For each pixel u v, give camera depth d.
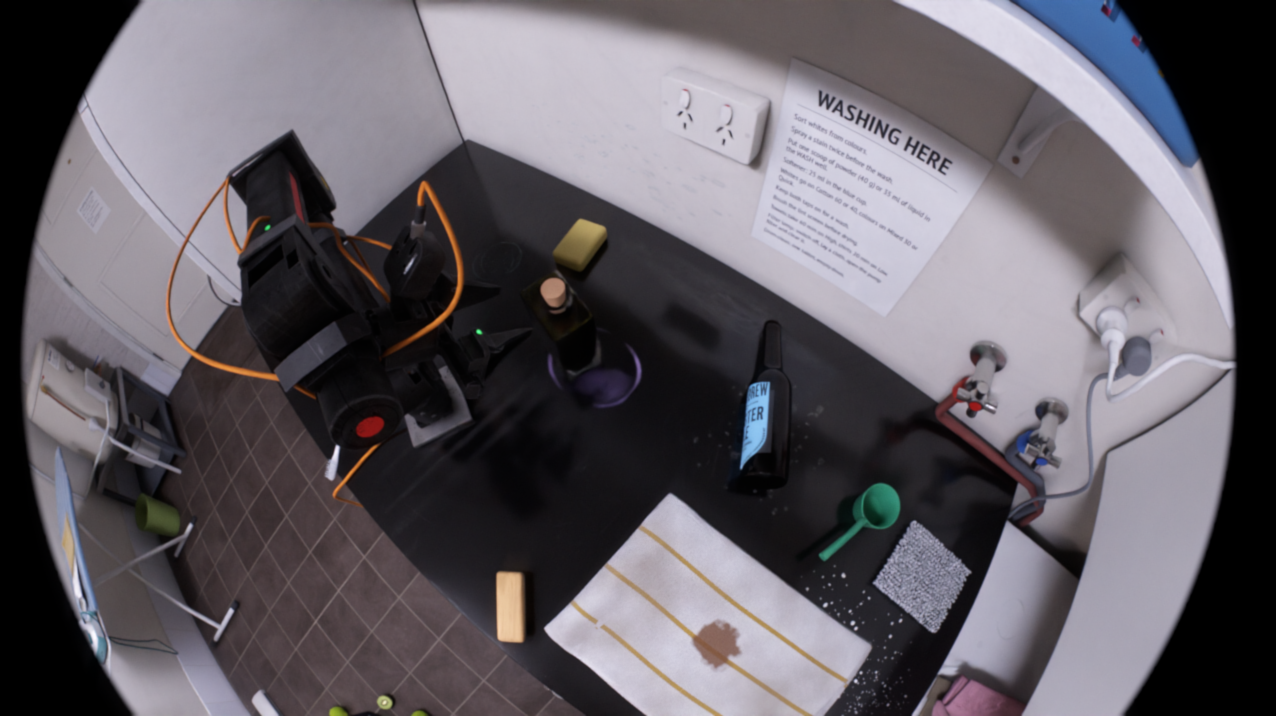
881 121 0.325
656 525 0.492
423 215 0.299
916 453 0.522
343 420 0.272
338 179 0.657
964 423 0.533
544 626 0.459
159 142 0.311
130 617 0.693
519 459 0.549
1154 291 0.190
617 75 0.486
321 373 0.272
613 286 0.651
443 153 0.834
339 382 0.276
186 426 1.548
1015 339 0.379
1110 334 0.222
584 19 0.432
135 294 1.230
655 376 0.589
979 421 0.511
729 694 0.409
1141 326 0.203
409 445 0.560
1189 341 0.162
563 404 0.578
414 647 1.181
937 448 0.522
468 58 0.613
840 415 0.552
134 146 0.270
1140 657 0.099
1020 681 0.379
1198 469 0.130
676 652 0.436
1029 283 0.321
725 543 0.490
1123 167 0.162
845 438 0.539
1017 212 0.285
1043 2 0.070
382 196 0.768
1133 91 0.058
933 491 0.497
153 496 1.371
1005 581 0.465
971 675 0.409
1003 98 0.222
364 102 0.605
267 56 0.396
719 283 0.646
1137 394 0.259
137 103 0.234
